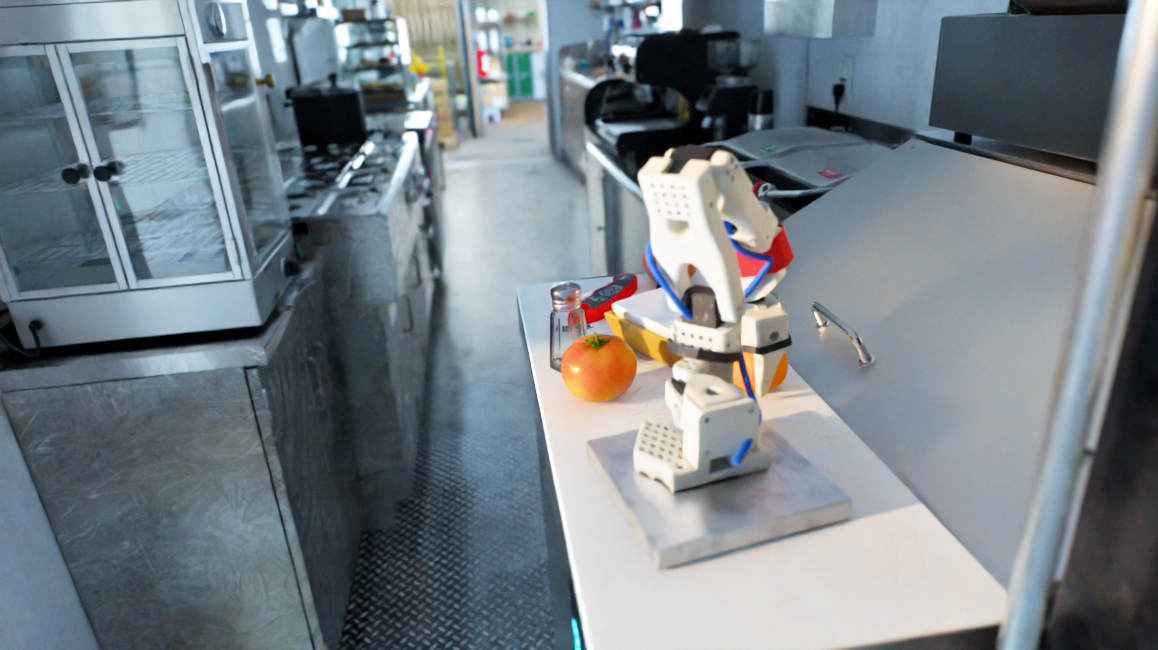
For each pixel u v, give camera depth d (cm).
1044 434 34.3
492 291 411.8
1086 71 79.2
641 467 60.0
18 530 127.9
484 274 440.5
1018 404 60.7
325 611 159.4
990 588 49.0
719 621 47.7
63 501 135.0
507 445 261.1
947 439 61.9
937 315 75.0
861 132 181.1
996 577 50.3
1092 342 31.4
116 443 132.3
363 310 195.3
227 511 140.5
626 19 654.9
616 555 54.1
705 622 47.7
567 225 534.0
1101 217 29.9
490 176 720.3
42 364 126.5
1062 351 32.7
